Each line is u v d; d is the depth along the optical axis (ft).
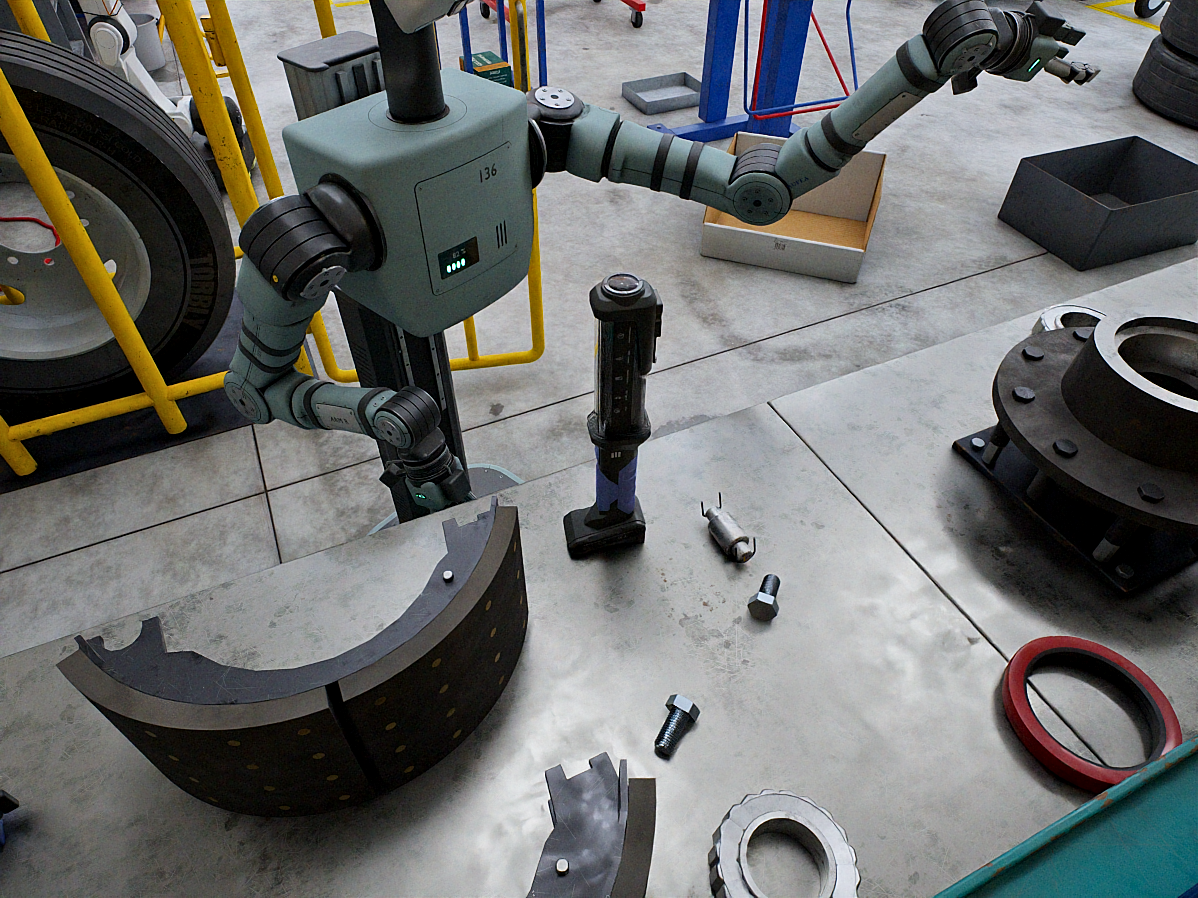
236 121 10.849
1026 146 12.256
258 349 3.407
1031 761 2.331
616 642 2.620
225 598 2.745
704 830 2.191
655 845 2.162
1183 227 9.802
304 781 2.057
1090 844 1.195
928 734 2.391
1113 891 1.149
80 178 6.328
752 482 3.144
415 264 3.256
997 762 2.329
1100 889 1.151
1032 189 9.978
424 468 3.316
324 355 7.526
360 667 1.917
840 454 3.258
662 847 2.159
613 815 1.838
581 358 8.407
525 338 8.663
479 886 2.089
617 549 2.901
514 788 2.274
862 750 2.355
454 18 16.919
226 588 2.775
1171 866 1.173
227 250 7.226
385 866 2.124
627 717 2.430
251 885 2.090
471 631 2.091
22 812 2.225
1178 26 12.597
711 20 11.382
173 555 6.508
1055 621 2.679
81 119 6.015
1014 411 2.877
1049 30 2.945
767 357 8.420
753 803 2.142
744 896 1.980
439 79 3.092
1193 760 1.289
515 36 5.800
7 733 2.392
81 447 7.403
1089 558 2.824
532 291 7.429
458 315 3.571
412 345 4.343
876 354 8.458
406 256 3.209
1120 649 2.601
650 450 3.275
